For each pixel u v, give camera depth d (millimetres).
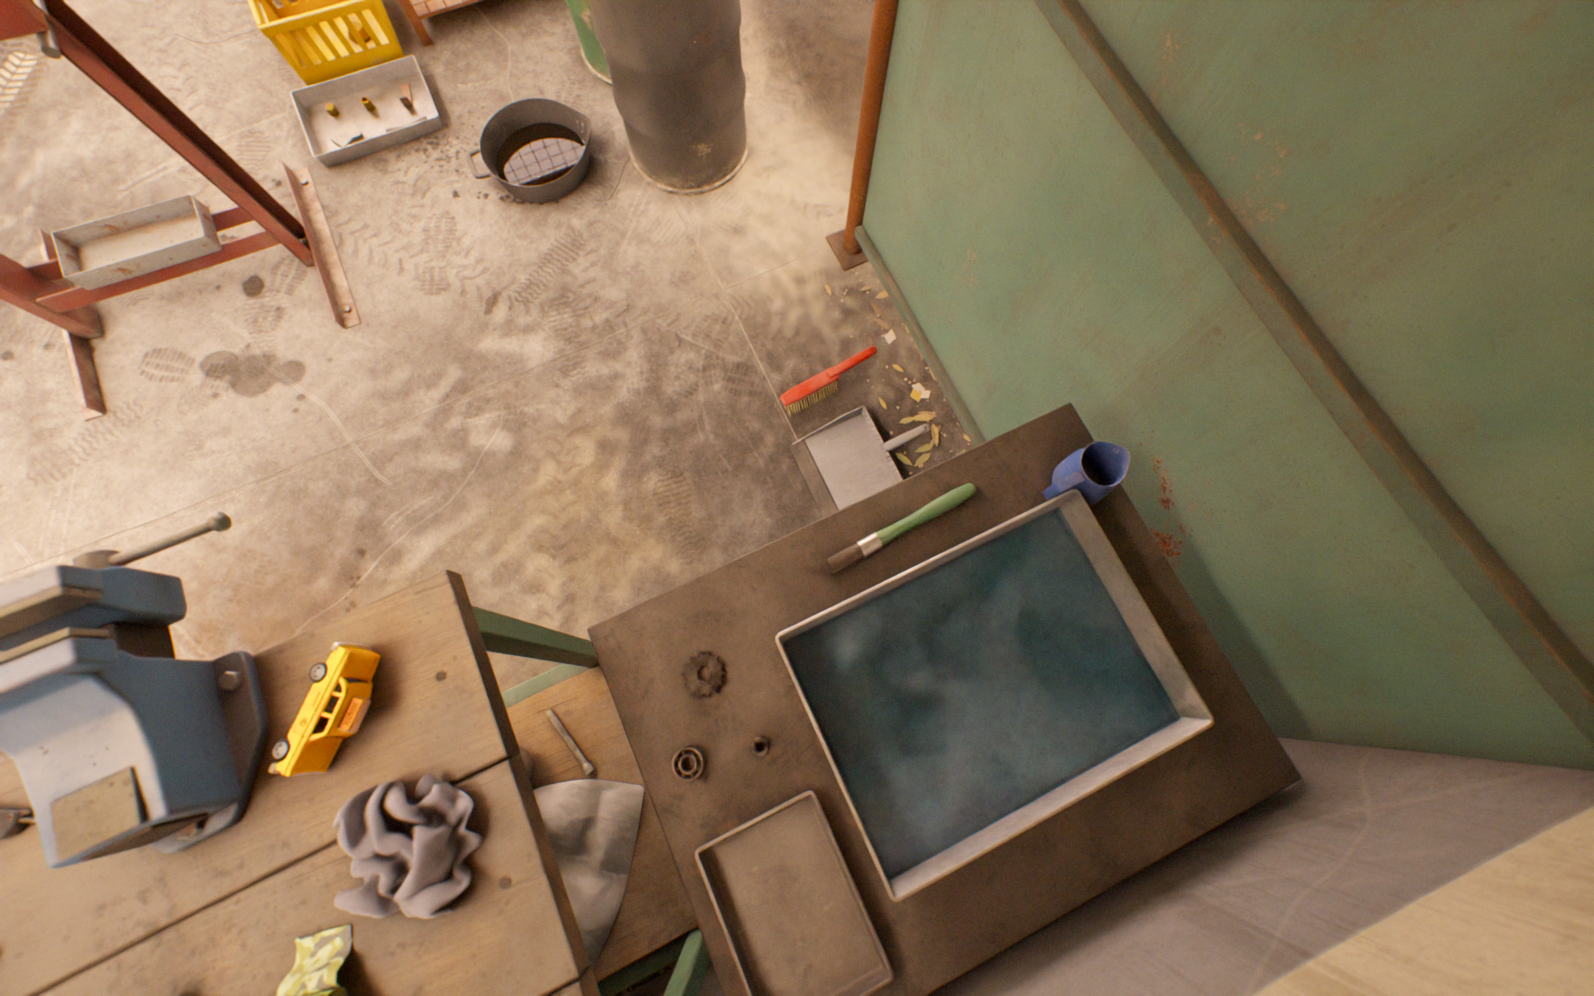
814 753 835
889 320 1813
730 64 1620
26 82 1956
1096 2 806
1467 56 531
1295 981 567
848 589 891
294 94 1924
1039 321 1180
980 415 1555
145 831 596
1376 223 625
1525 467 601
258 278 1811
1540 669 641
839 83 2028
